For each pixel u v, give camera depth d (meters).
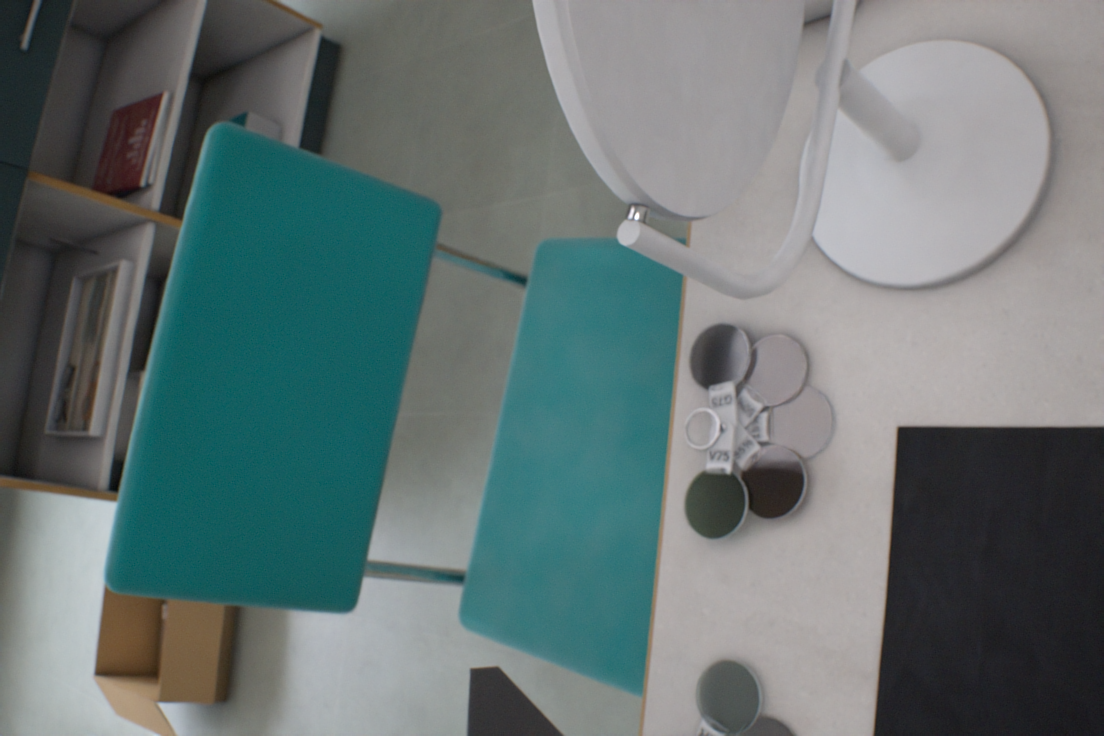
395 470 1.874
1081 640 0.411
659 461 0.910
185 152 2.532
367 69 2.236
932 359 0.485
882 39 0.539
